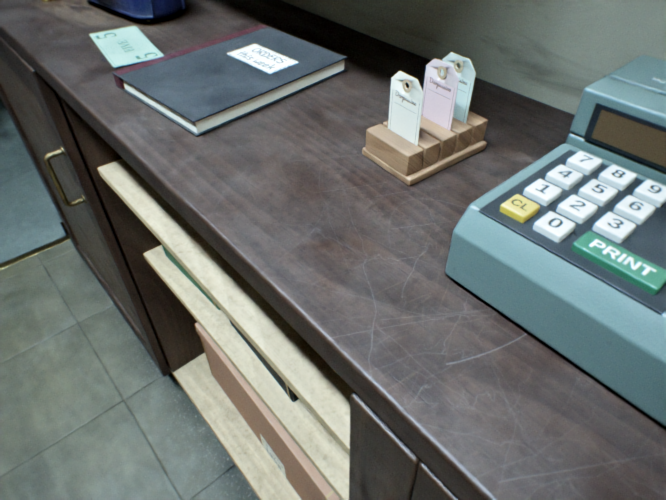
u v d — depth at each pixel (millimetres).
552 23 520
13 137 2280
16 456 1182
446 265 350
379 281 357
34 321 1482
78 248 1502
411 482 313
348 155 485
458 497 272
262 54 628
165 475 1144
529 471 257
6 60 869
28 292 1569
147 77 577
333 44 701
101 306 1523
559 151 370
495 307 330
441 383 295
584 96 355
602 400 287
